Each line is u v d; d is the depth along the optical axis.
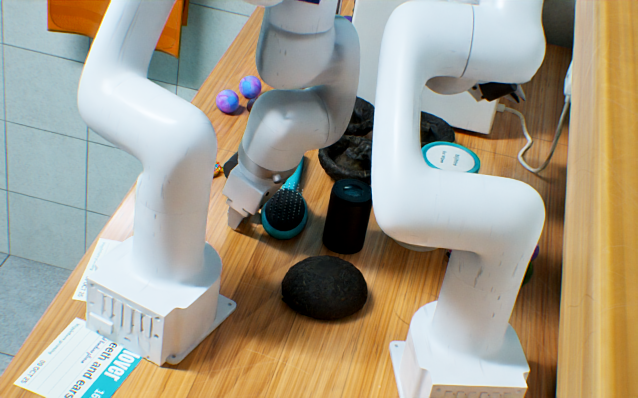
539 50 1.124
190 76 2.272
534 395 1.229
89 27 2.178
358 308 1.289
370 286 1.348
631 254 0.171
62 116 2.401
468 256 1.097
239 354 1.212
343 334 1.266
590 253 0.176
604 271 0.167
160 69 2.278
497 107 1.691
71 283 1.269
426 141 1.608
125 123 1.094
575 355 0.166
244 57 1.803
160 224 1.128
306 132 1.241
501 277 1.080
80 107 1.132
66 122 2.408
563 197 1.589
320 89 1.270
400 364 1.214
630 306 0.160
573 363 0.166
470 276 1.090
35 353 1.166
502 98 1.820
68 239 2.602
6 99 2.408
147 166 1.097
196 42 2.223
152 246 1.148
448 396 1.122
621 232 0.176
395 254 1.411
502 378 1.132
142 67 1.148
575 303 0.179
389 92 1.082
